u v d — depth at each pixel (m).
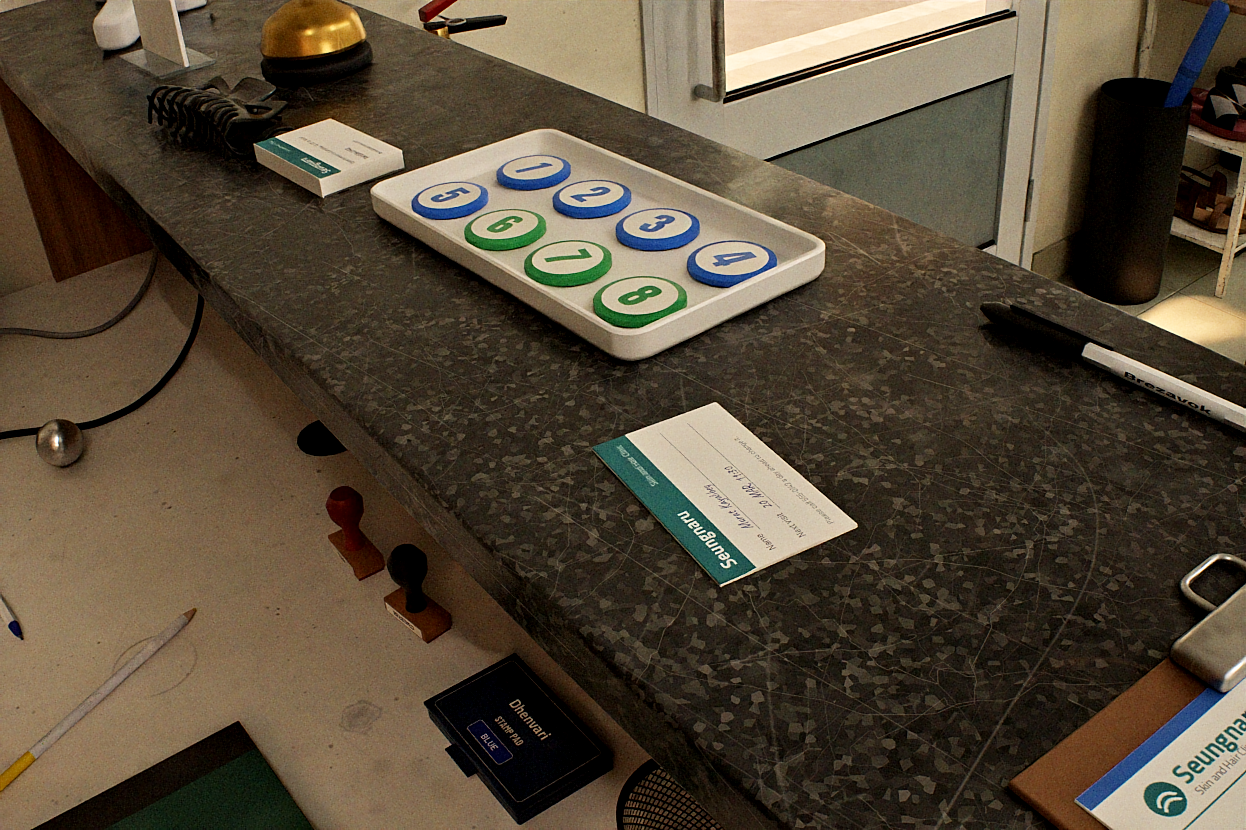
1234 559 0.362
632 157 0.686
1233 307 2.600
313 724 0.759
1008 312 0.491
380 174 0.688
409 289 0.565
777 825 0.303
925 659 0.344
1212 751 0.299
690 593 0.375
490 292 0.556
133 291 1.316
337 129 0.731
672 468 0.429
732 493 0.414
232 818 0.674
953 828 0.293
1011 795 0.300
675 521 0.404
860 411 0.454
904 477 0.417
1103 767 0.301
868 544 0.389
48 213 1.314
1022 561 0.376
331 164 0.680
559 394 0.478
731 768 0.317
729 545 0.391
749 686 0.341
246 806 0.681
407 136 0.744
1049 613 0.355
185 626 0.844
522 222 0.598
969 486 0.410
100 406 1.111
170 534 0.937
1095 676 0.332
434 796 0.704
